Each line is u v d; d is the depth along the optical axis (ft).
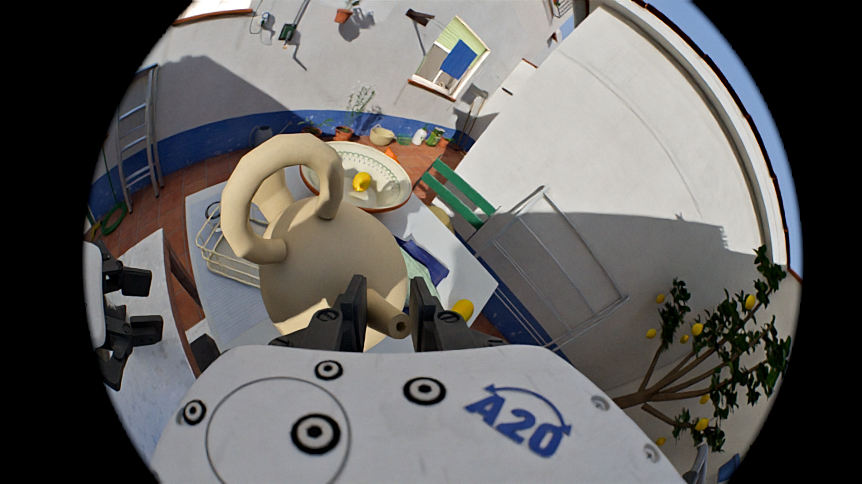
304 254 0.378
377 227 0.582
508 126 3.281
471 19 4.572
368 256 0.480
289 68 2.943
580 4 1.225
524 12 4.685
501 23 5.242
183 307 1.518
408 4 2.984
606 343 3.767
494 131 3.464
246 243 0.241
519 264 4.371
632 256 2.892
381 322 0.327
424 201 7.124
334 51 3.441
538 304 4.477
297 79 3.466
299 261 0.371
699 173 1.417
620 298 3.265
